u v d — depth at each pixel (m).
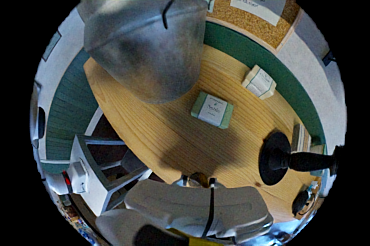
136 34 0.055
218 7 0.123
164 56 0.097
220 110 0.183
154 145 0.196
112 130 1.139
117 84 0.244
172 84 0.161
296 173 0.146
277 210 0.115
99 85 0.252
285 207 0.107
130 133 0.203
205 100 0.189
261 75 0.176
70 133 0.659
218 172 0.177
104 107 0.225
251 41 0.163
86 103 0.831
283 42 0.093
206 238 0.560
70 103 0.555
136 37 0.058
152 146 0.195
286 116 0.202
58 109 0.365
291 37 0.066
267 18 0.073
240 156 0.184
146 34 0.060
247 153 0.184
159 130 0.204
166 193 0.100
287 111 0.206
